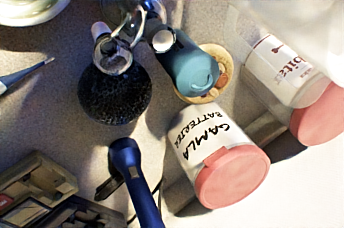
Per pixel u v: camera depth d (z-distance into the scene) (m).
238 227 0.400
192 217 0.444
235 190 0.351
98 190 0.404
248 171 0.336
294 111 0.301
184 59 0.261
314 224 0.355
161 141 0.408
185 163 0.351
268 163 0.341
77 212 0.388
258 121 0.452
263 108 0.449
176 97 0.370
